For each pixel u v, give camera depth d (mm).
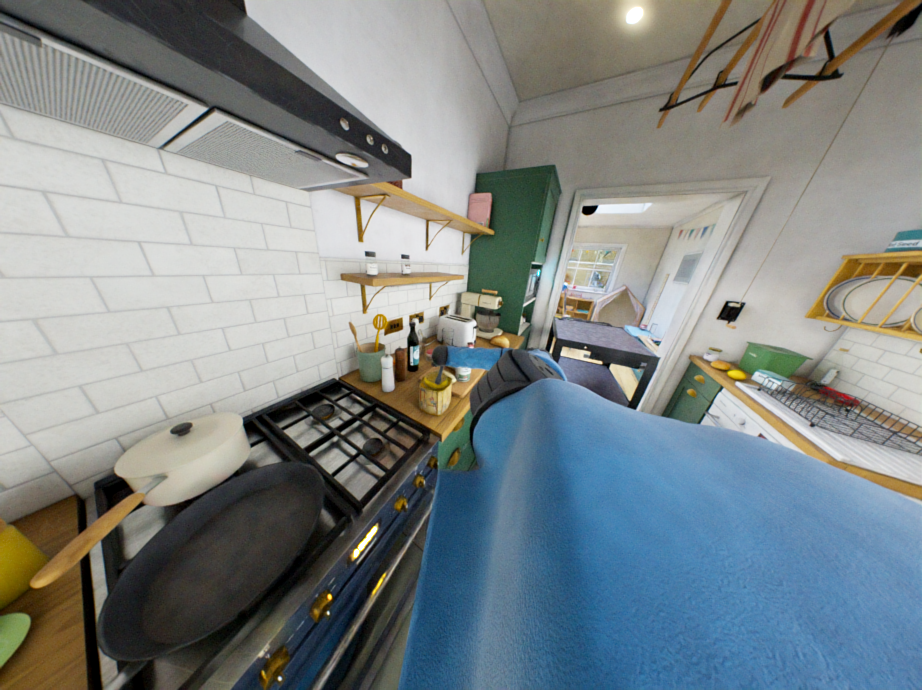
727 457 98
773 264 1369
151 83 247
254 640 322
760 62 514
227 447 490
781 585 55
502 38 1242
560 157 1761
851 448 798
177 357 544
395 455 637
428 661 82
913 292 1028
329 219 786
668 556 59
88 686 273
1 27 188
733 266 1456
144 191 451
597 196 1699
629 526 66
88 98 284
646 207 3569
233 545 389
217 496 436
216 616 314
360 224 890
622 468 85
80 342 430
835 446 796
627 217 4201
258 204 606
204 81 243
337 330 911
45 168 366
